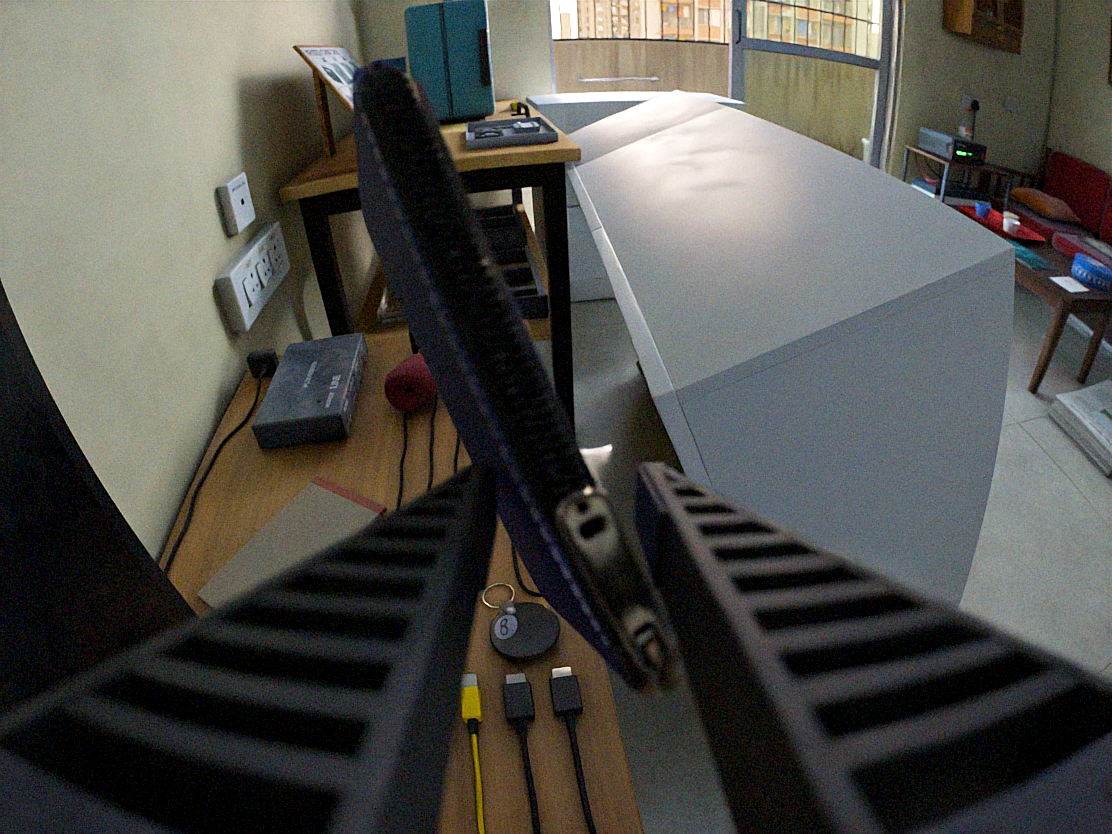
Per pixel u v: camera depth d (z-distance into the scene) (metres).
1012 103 2.128
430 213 0.076
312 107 1.208
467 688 0.378
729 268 0.504
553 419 0.082
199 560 0.489
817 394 0.424
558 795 0.321
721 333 0.437
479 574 0.086
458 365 0.089
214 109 0.684
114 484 0.449
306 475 0.590
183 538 0.513
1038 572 0.967
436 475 0.584
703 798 0.738
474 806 0.315
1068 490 1.152
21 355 0.205
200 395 0.662
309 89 1.175
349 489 0.571
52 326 0.364
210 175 0.694
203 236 0.682
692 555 0.068
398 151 0.073
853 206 0.490
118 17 0.386
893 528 0.550
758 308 0.439
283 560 0.486
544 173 1.045
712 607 0.058
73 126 0.360
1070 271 1.445
